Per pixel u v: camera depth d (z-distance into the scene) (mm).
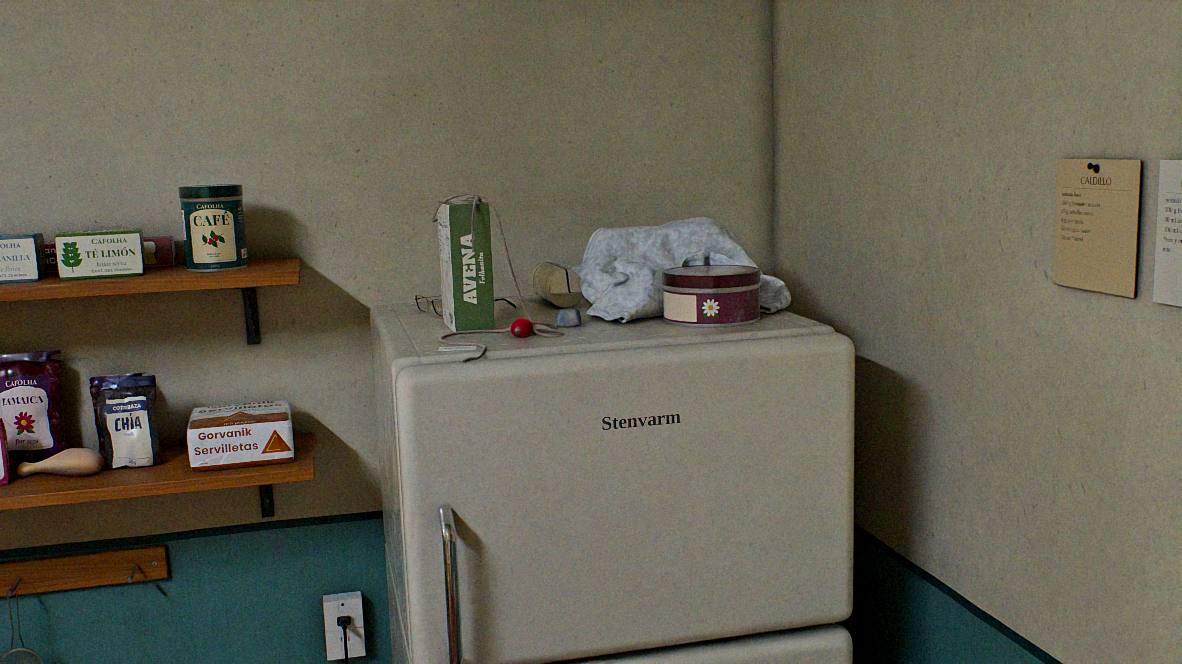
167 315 1982
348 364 2071
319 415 2073
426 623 1450
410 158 2040
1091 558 1363
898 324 1776
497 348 1508
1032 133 1415
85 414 1975
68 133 1899
